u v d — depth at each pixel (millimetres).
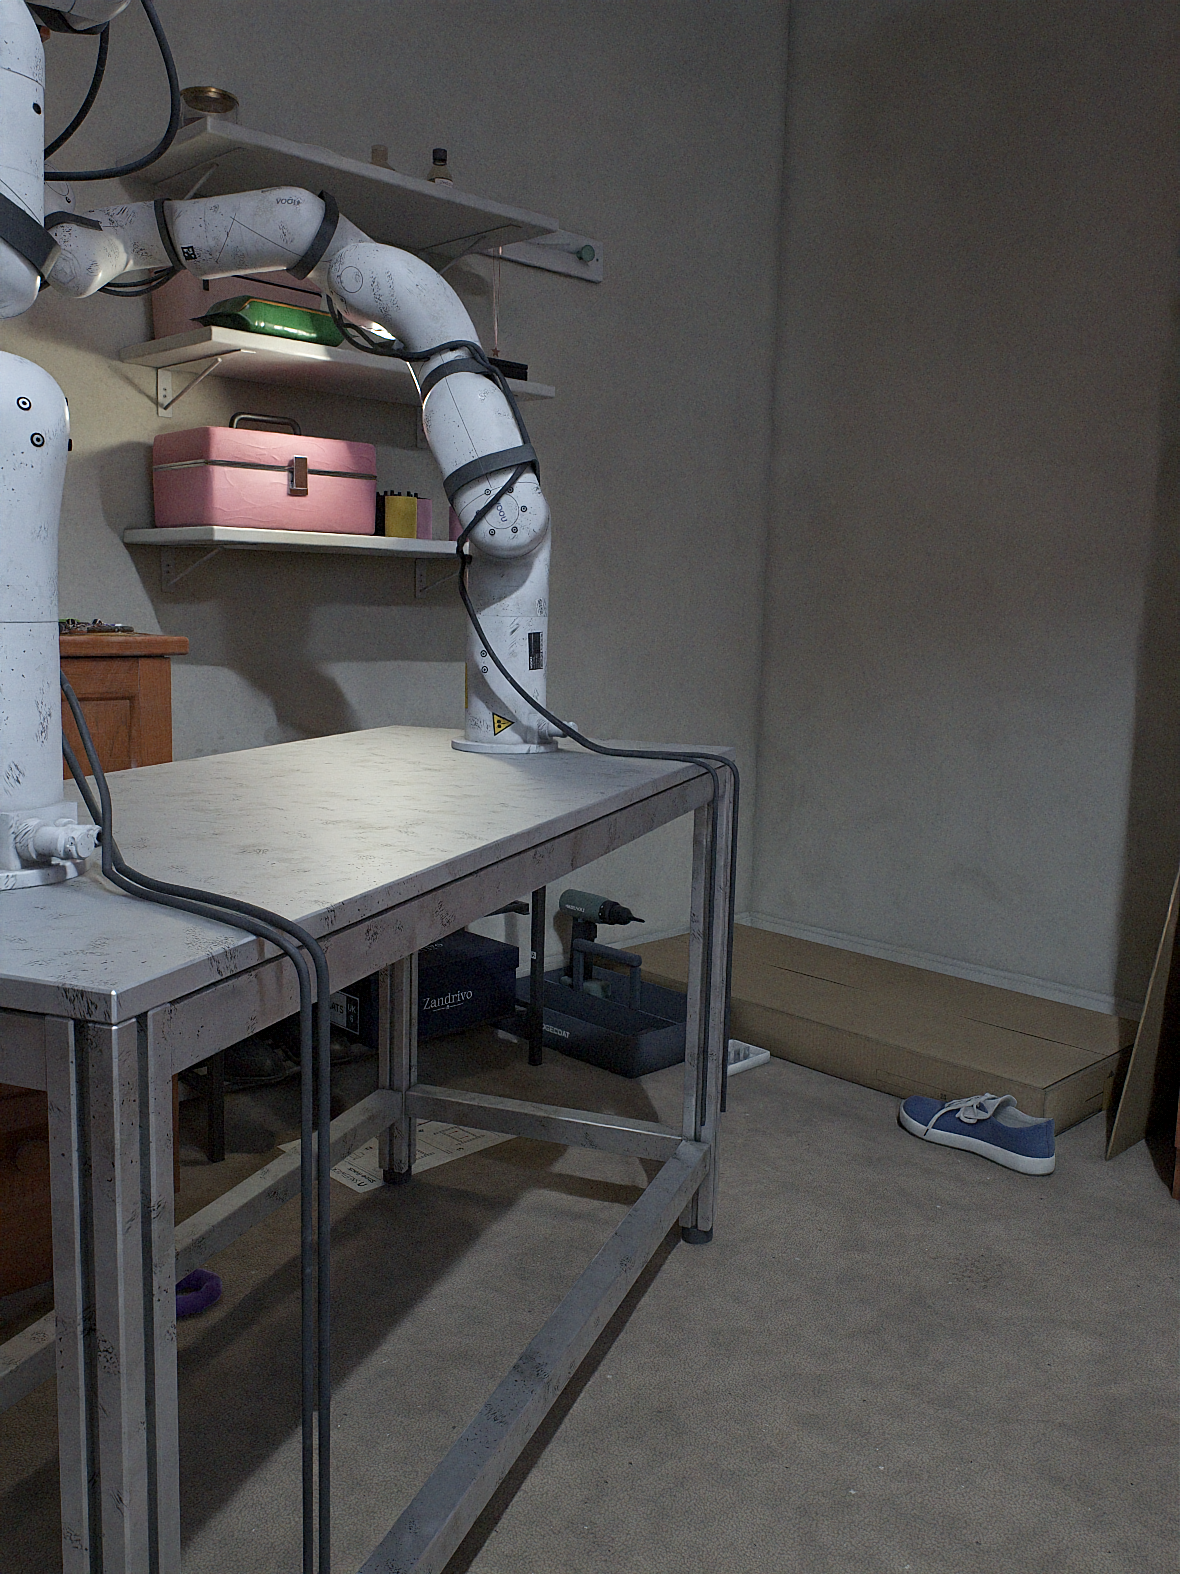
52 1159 613
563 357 2540
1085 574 2503
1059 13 2453
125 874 784
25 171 743
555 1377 1189
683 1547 1162
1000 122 2552
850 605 2882
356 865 874
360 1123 1724
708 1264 1659
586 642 2672
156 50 1928
